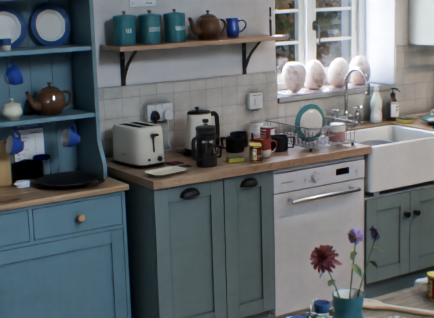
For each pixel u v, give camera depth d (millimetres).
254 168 4272
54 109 4106
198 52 4730
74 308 4050
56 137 4330
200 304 4256
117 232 4103
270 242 4422
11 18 4109
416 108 5664
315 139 4713
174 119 4702
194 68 4732
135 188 4160
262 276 4432
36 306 3946
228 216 4258
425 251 5056
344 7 5609
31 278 3912
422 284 3030
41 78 4242
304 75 5199
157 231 4053
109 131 4504
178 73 4683
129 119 4556
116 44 4339
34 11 4153
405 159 4831
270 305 4483
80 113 4162
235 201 4267
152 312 4183
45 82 4256
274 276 4483
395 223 4891
